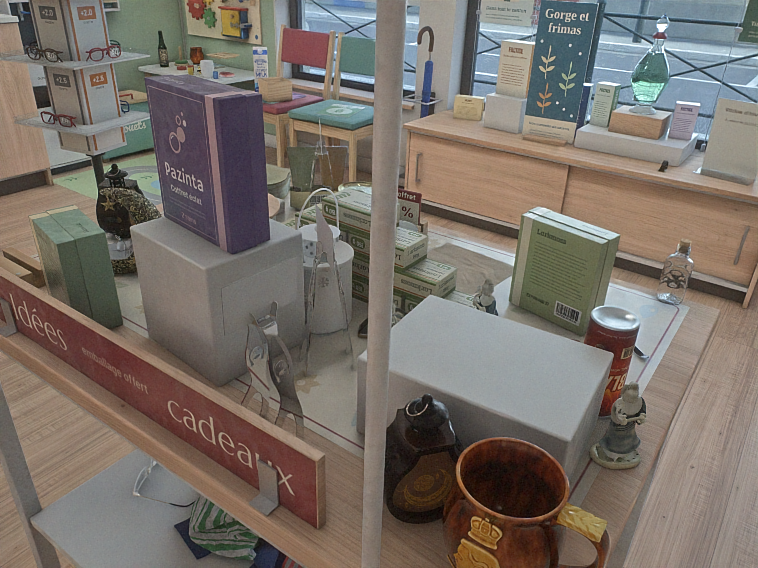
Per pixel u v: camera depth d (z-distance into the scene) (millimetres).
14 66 3168
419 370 606
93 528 1147
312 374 758
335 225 896
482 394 576
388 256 337
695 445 1797
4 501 1541
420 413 518
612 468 632
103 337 670
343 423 682
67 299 788
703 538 1507
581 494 602
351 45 3512
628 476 625
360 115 3307
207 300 673
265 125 4326
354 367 765
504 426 556
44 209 3221
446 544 491
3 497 1552
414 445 519
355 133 3217
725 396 2005
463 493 459
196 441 631
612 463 632
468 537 463
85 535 1133
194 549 1108
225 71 4153
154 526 1155
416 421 520
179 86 653
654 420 703
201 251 689
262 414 681
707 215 2497
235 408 570
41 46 1901
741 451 1781
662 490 1640
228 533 1095
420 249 870
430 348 640
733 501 1614
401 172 3766
